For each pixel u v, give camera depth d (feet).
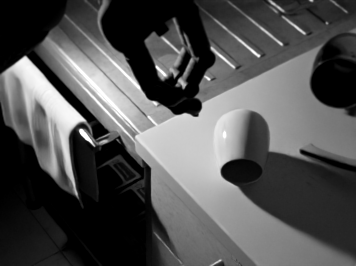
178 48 3.844
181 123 3.391
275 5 3.956
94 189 4.173
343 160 3.169
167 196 3.533
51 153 4.175
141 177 6.137
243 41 3.894
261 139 3.046
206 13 4.045
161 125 3.379
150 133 3.346
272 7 4.081
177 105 2.850
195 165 3.234
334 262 2.938
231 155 3.004
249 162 3.231
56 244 6.479
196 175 3.199
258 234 3.013
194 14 2.565
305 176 3.213
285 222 3.055
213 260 3.447
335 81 3.586
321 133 3.377
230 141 3.026
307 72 3.632
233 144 3.014
